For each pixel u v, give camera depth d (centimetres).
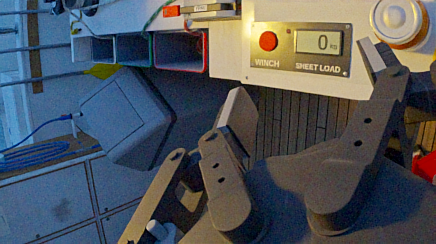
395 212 5.7
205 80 139.8
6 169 139.3
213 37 66.3
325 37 43.7
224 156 10.3
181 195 226.6
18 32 169.7
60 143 187.6
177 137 126.4
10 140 253.0
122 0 89.4
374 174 6.6
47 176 150.3
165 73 129.8
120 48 104.7
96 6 98.1
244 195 7.8
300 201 7.6
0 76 234.5
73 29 121.6
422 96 8.6
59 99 200.3
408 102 9.1
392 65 10.5
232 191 8.2
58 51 193.1
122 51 105.6
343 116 127.9
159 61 90.2
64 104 204.0
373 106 8.0
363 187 6.2
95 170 174.0
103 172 178.6
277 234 7.2
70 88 205.5
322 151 8.7
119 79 119.4
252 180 9.4
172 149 132.3
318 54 45.0
